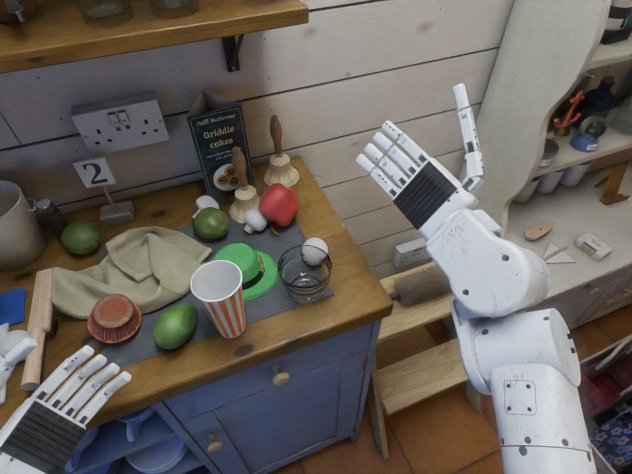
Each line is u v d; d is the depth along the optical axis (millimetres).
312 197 870
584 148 1102
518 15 910
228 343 635
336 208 1178
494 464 1304
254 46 765
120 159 820
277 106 872
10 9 439
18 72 651
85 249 738
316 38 800
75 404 496
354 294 695
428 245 458
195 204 861
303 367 777
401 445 1348
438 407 1431
